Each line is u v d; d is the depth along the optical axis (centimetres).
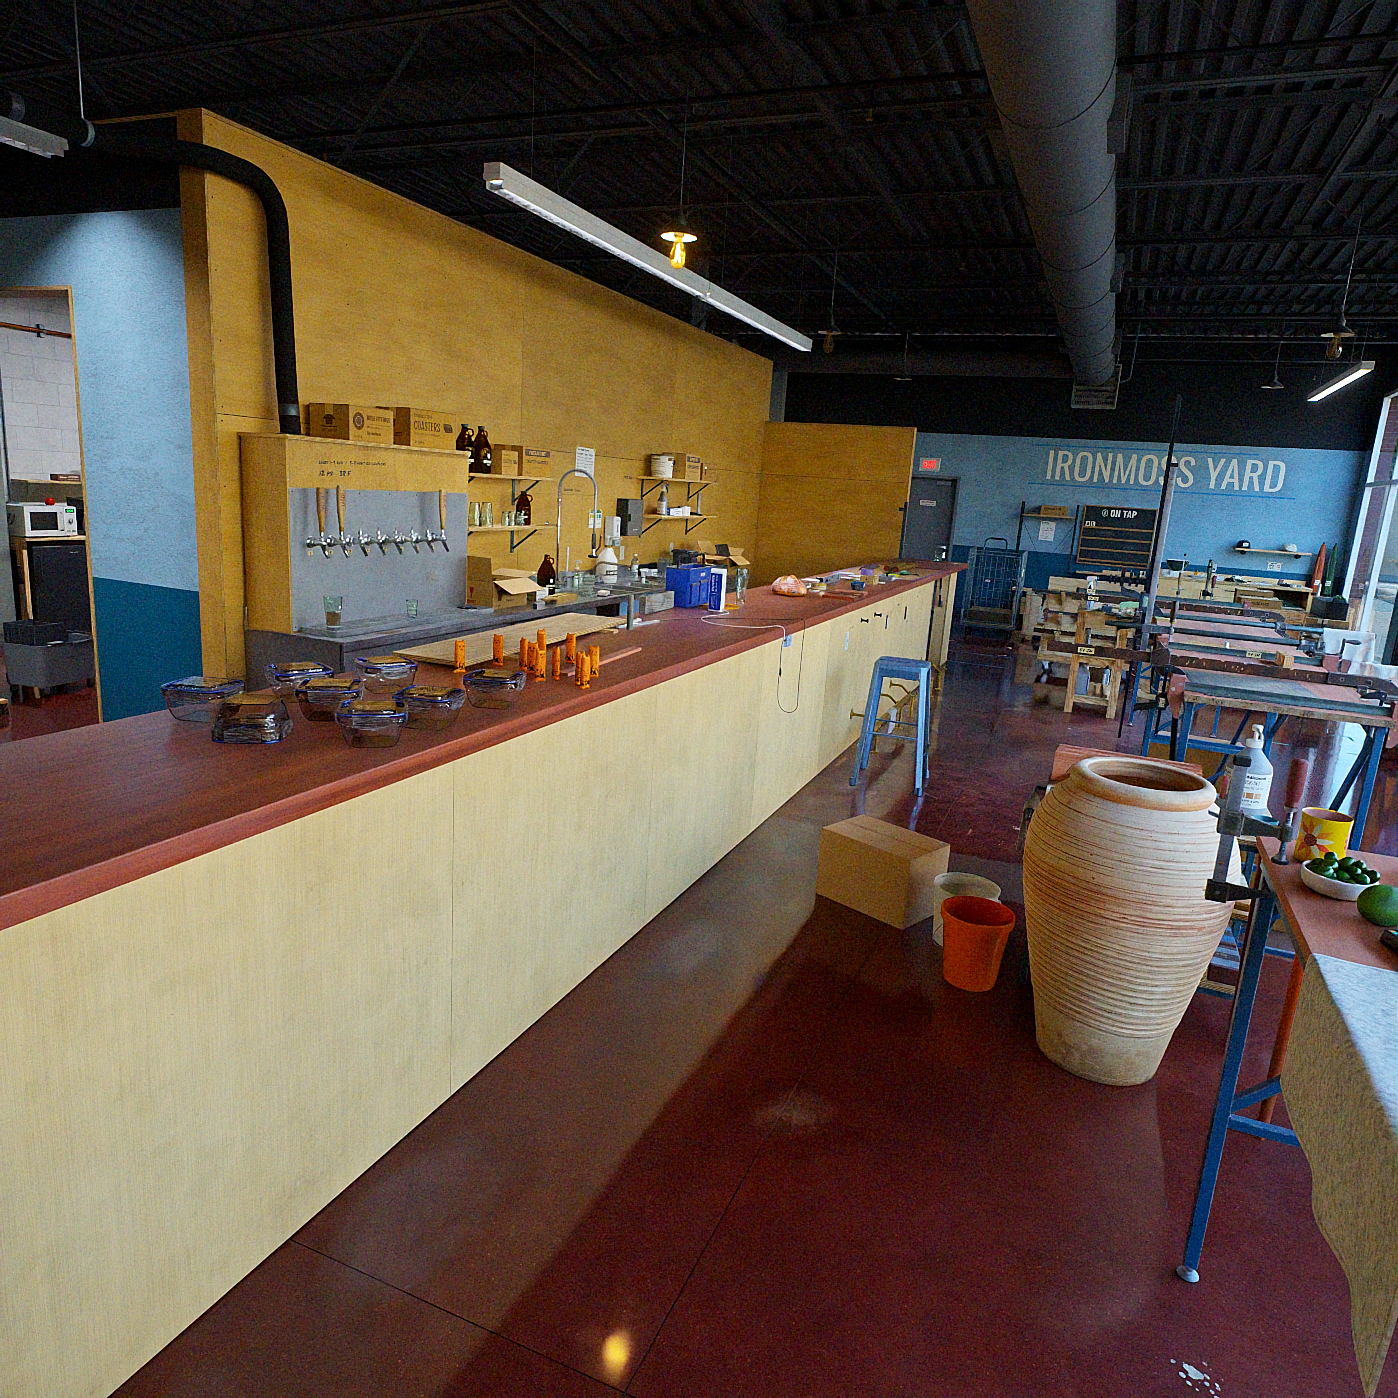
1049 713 829.2
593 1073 285.0
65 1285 166.3
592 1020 312.8
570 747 304.1
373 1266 211.3
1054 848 287.3
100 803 173.2
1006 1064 303.9
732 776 452.6
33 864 146.5
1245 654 475.8
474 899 266.2
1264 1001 355.1
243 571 458.0
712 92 624.8
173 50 502.5
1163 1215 242.9
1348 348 1276.2
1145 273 1006.4
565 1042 299.6
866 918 402.2
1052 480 1444.8
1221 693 367.9
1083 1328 207.7
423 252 539.3
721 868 444.4
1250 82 455.3
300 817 186.4
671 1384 188.4
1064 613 1034.8
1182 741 372.6
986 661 1081.1
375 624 477.5
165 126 415.0
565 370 690.7
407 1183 236.3
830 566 1082.9
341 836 213.6
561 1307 204.1
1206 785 285.9
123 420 455.6
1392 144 641.0
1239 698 362.3
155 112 736.6
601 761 325.4
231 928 188.6
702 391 915.4
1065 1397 191.3
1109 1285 219.8
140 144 389.3
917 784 572.5
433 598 544.2
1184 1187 253.6
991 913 360.0
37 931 152.6
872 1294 212.8
